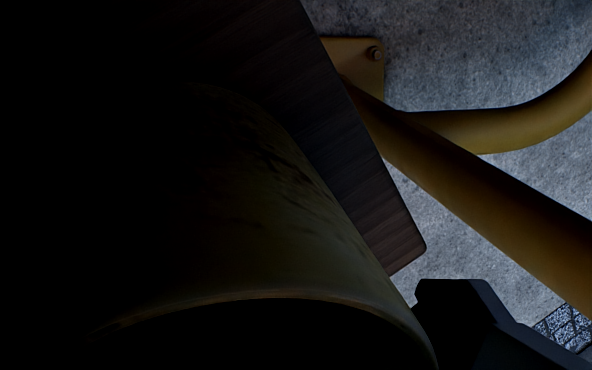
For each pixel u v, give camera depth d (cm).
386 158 81.0
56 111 14.9
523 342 9.3
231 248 7.1
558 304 188.1
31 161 15.2
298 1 16.6
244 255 7.0
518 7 121.9
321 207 9.8
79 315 6.0
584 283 44.8
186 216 7.7
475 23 118.9
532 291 177.4
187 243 7.1
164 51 15.4
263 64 17.0
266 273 6.8
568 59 136.2
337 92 18.6
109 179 8.9
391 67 114.8
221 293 6.3
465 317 9.5
